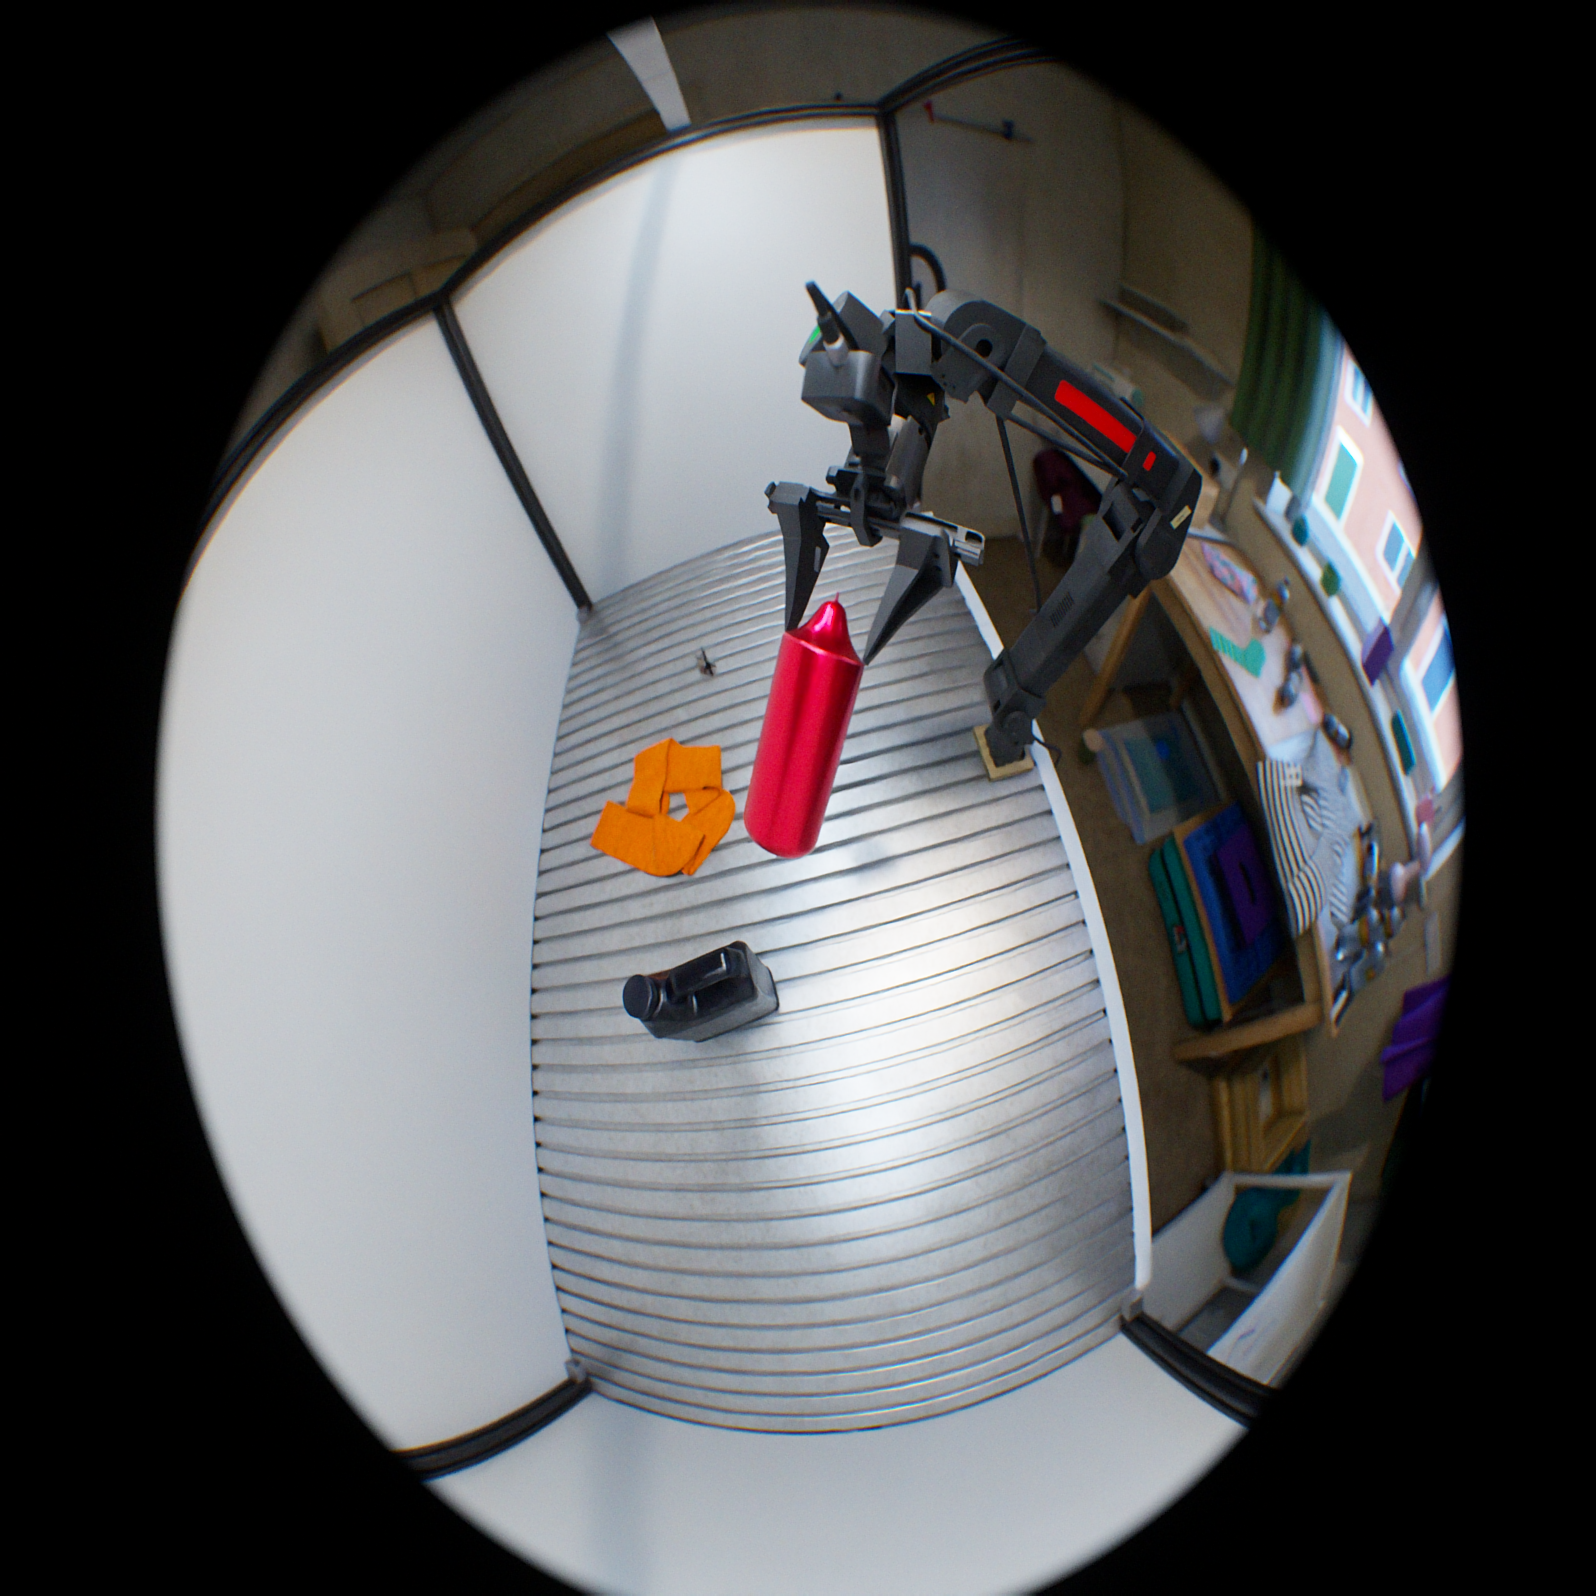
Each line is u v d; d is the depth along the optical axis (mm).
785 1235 413
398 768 364
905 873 567
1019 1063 448
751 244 408
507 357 420
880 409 182
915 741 643
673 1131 482
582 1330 353
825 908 580
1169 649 1285
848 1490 164
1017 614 1693
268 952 119
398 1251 162
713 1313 373
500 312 339
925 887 555
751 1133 470
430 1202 248
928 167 525
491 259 237
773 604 810
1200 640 708
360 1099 204
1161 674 1413
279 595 125
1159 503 240
